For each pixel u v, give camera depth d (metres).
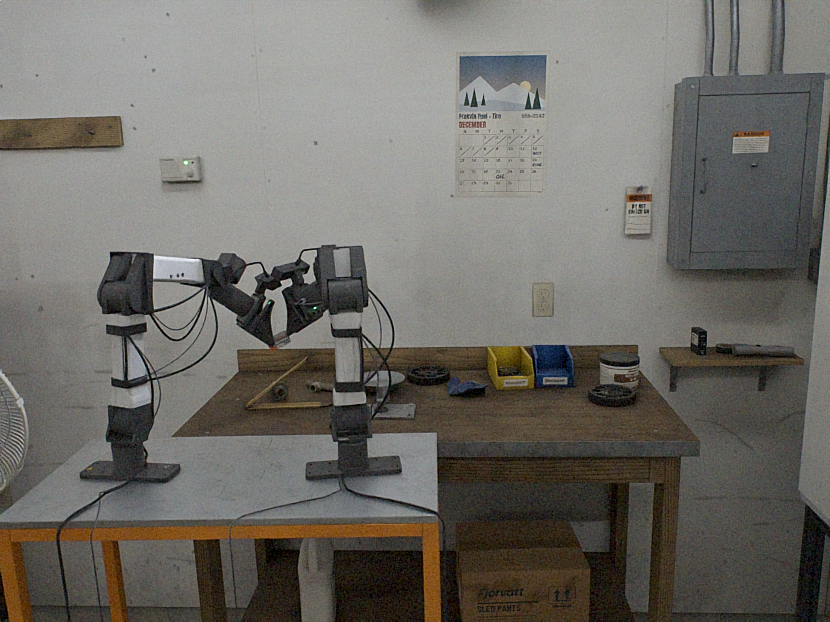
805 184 1.993
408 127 2.148
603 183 2.151
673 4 2.032
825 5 2.010
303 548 2.068
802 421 2.276
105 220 2.263
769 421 2.282
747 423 2.288
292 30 2.106
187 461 1.548
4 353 2.381
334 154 2.177
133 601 2.561
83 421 2.419
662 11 2.038
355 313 1.400
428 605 1.325
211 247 2.262
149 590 2.547
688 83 1.953
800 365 2.237
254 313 1.762
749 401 2.272
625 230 2.161
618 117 2.107
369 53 2.108
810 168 1.983
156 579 2.536
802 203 2.004
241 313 1.744
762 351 2.101
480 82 2.106
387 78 2.120
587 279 2.216
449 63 2.101
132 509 1.338
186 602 2.549
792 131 1.964
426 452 1.561
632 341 2.251
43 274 2.313
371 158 2.174
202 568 1.851
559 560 2.002
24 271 2.315
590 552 2.399
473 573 1.954
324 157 2.181
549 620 1.989
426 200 2.192
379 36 2.096
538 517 2.400
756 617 2.410
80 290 2.318
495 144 2.142
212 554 1.872
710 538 2.381
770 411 2.275
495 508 2.402
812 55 2.040
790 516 2.348
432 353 2.273
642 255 2.191
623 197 2.156
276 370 2.317
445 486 2.395
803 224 2.017
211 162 2.204
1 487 1.659
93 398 2.398
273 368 2.314
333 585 2.055
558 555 2.027
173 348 2.343
